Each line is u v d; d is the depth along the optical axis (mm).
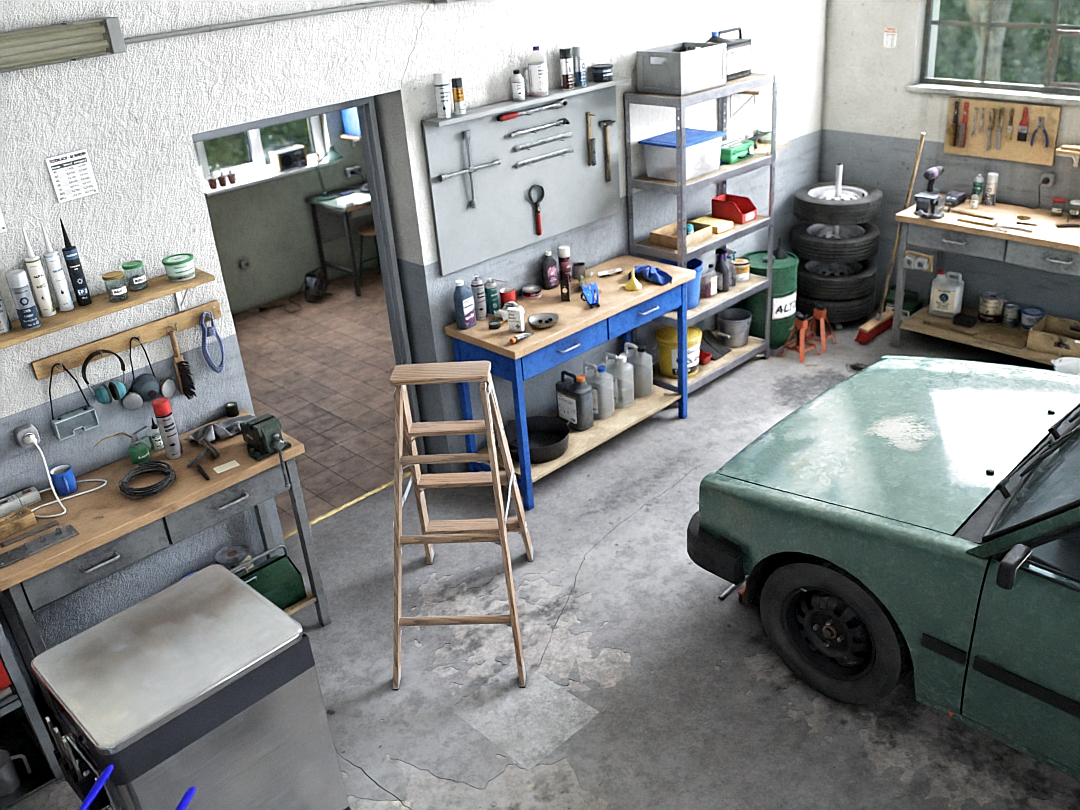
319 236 8045
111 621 2918
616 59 5070
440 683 3781
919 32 5979
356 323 7364
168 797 2629
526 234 4943
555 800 3232
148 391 3692
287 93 3816
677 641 3900
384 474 5280
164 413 3631
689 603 4109
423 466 5170
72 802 3351
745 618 3994
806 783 3211
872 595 3234
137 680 2670
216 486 3529
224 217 7466
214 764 2718
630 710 3578
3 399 3376
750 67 5451
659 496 4880
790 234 6785
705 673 3722
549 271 5057
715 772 3285
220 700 2667
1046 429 3453
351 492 5134
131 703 2588
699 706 3569
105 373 3617
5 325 3213
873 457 3484
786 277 6149
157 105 3469
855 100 6431
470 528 4328
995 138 5834
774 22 5957
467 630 4060
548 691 3700
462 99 4324
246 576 4071
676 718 3524
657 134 5472
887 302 6621
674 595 4165
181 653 2763
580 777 3311
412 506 4966
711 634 3922
